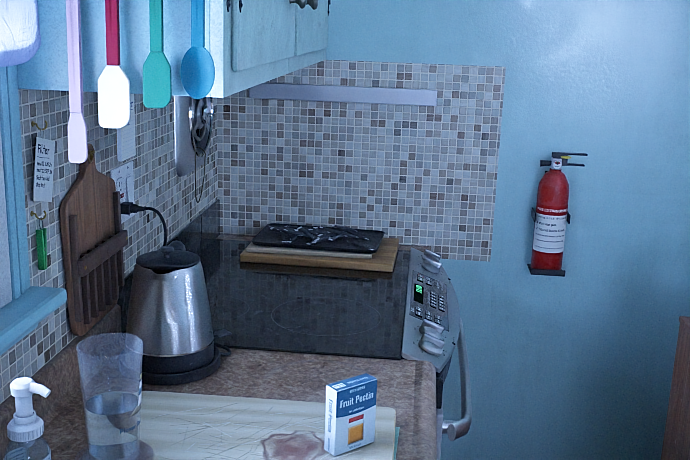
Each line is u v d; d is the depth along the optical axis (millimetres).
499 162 2322
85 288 1428
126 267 1695
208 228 2310
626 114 2257
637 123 2259
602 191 2313
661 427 2463
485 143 2308
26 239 1243
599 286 2379
